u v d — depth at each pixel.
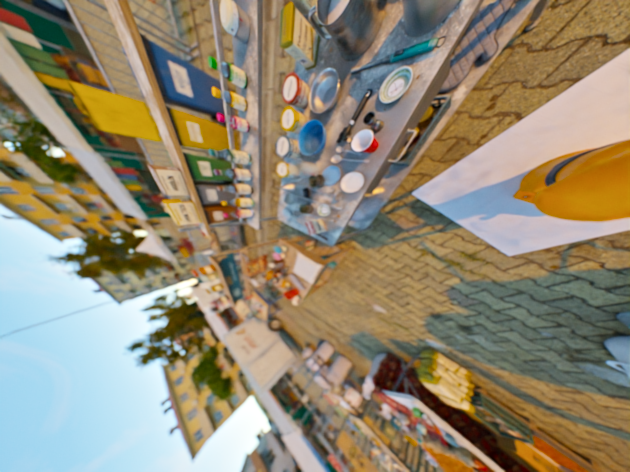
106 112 1.715
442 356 1.674
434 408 1.783
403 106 0.480
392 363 2.153
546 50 0.632
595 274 0.808
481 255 1.076
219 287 1.320
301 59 0.551
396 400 1.527
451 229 1.118
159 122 0.459
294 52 0.525
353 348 3.027
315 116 0.672
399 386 1.910
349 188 0.725
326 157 0.730
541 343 1.089
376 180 0.703
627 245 0.715
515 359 1.246
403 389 1.893
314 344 4.550
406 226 1.309
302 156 0.817
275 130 1.736
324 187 0.819
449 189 0.499
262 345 5.152
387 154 0.568
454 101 0.723
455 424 1.695
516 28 0.557
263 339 5.329
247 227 3.648
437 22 0.368
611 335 0.870
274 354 4.962
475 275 1.154
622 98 0.285
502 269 1.040
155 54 1.358
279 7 1.164
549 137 0.348
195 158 2.073
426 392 1.896
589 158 0.240
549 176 0.310
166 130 0.452
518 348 1.196
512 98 0.728
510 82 0.713
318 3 0.404
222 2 0.373
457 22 0.357
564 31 0.594
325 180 0.786
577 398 1.104
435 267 1.314
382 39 0.444
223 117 0.524
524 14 0.538
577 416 1.155
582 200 0.181
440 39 0.382
